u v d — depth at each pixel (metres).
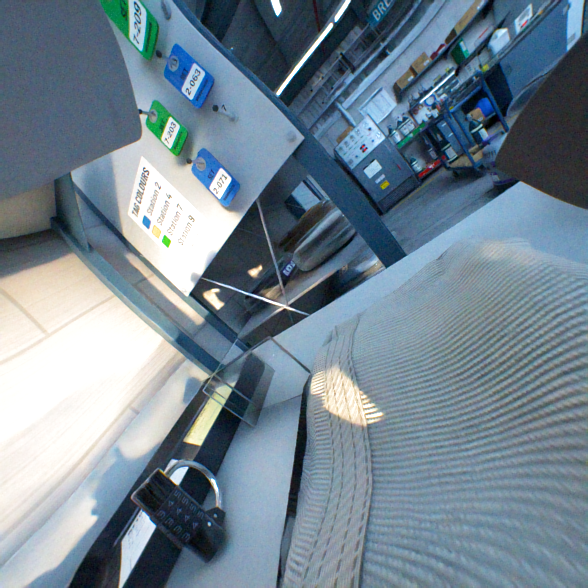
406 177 3.417
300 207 1.538
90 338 0.311
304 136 0.232
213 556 0.085
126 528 0.175
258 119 0.228
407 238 2.227
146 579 0.093
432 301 0.098
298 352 0.239
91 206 0.406
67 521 0.174
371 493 0.054
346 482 0.065
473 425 0.052
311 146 0.237
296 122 0.226
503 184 1.322
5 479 0.173
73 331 0.294
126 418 0.290
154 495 0.091
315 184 3.977
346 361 0.104
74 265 0.343
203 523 0.095
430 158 3.611
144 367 0.357
